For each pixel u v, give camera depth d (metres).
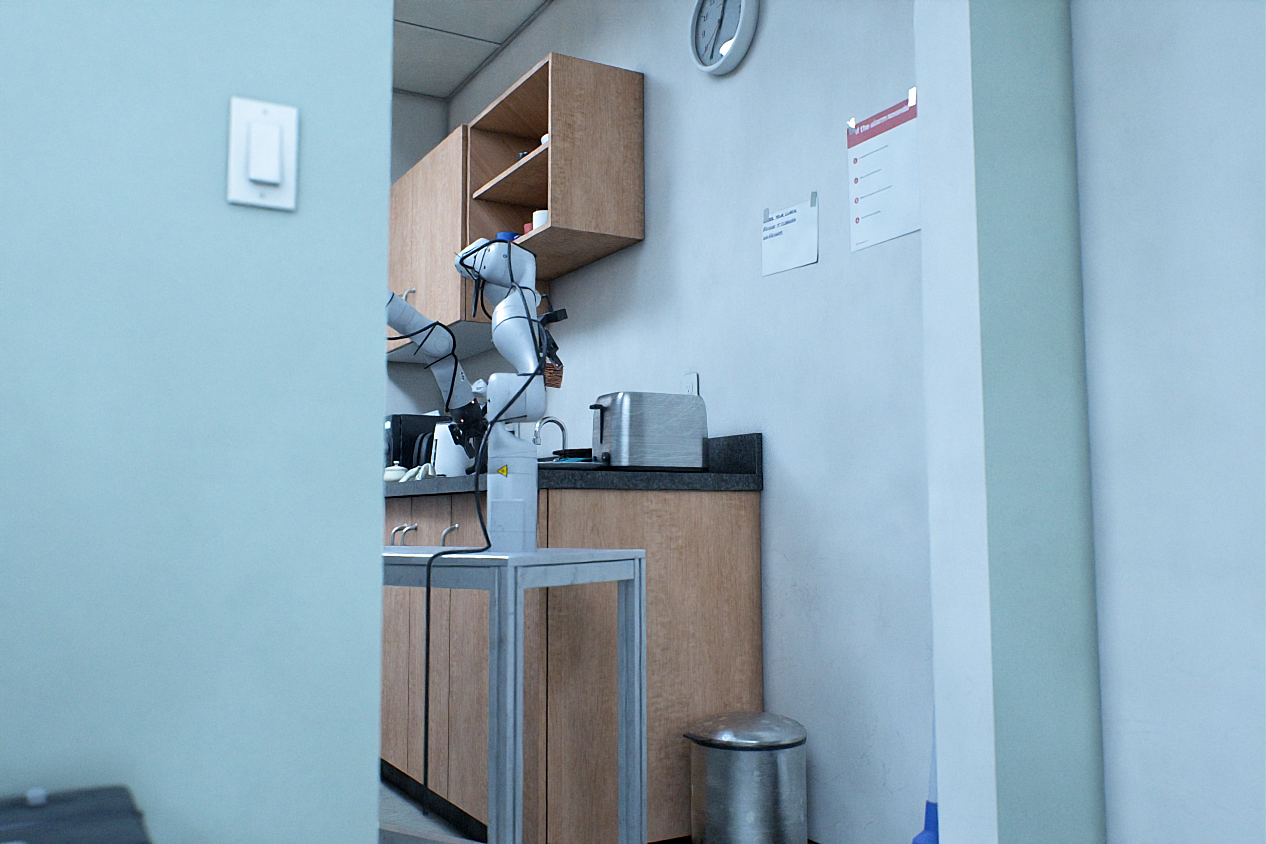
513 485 1.954
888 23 2.272
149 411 1.091
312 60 1.204
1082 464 1.788
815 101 2.472
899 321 2.204
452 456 3.561
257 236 1.159
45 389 1.047
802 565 2.440
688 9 2.973
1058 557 1.740
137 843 0.829
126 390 1.082
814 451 2.421
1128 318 1.748
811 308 2.452
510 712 1.708
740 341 2.689
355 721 1.167
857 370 2.308
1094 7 1.830
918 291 2.161
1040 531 1.724
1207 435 1.623
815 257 2.443
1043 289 1.776
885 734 2.187
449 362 2.641
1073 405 1.789
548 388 3.653
